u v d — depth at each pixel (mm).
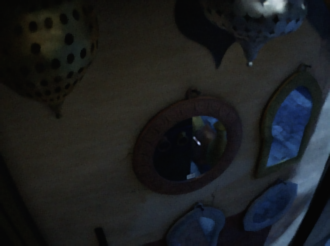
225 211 950
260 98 737
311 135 923
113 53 541
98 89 568
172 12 539
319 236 1465
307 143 941
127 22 519
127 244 861
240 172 864
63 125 579
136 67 574
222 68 647
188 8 545
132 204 770
